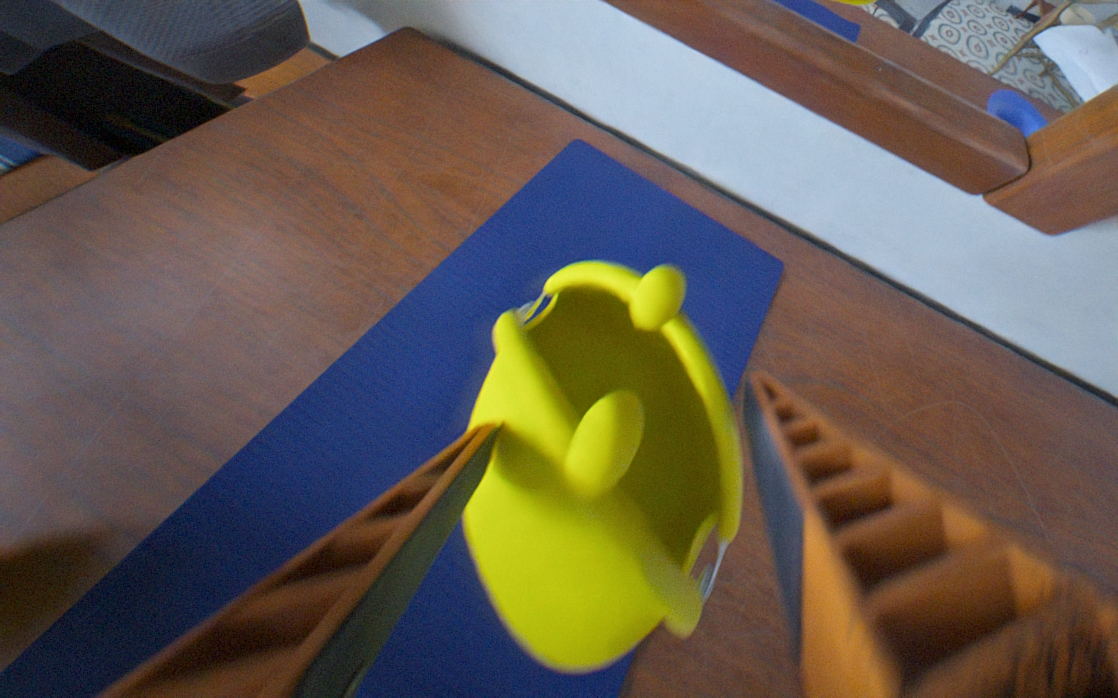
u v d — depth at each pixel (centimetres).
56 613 16.3
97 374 20.3
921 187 26.3
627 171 36.1
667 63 27.9
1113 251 23.2
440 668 17.9
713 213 36.4
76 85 43.3
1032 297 30.9
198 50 33.0
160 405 20.3
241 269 24.4
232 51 34.9
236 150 28.2
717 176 38.6
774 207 38.5
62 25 30.9
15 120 32.3
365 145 31.0
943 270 33.7
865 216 32.3
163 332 21.9
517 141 35.0
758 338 31.0
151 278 23.0
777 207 38.2
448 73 37.1
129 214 24.4
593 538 7.4
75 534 17.5
